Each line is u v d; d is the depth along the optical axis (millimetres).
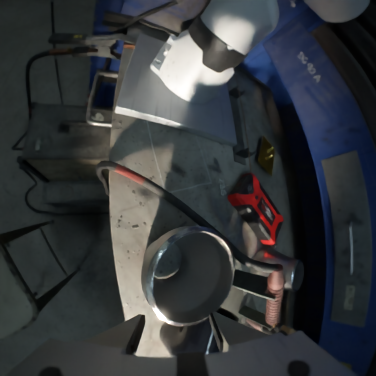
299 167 735
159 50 292
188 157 296
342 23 174
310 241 675
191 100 299
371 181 206
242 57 209
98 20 262
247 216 317
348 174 249
